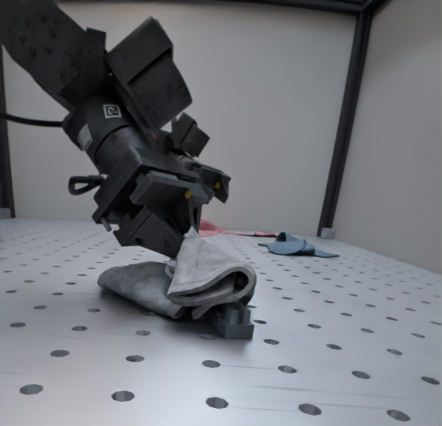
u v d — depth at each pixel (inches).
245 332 11.09
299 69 44.11
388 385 8.90
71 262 21.42
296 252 30.08
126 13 42.01
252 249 32.36
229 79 45.16
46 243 28.71
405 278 24.59
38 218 54.66
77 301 13.93
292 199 51.82
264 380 8.73
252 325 11.01
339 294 17.98
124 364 9.08
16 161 50.91
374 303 16.82
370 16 39.51
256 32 42.42
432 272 28.98
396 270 27.84
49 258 22.38
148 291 12.96
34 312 12.45
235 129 47.97
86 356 9.38
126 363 9.14
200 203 13.50
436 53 28.49
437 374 9.73
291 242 31.20
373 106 40.15
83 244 29.00
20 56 11.19
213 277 10.76
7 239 30.29
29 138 49.42
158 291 12.99
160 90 11.86
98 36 10.97
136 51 11.29
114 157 12.37
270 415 7.33
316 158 49.08
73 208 53.79
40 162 50.90
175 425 6.82
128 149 11.41
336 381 8.92
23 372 8.39
